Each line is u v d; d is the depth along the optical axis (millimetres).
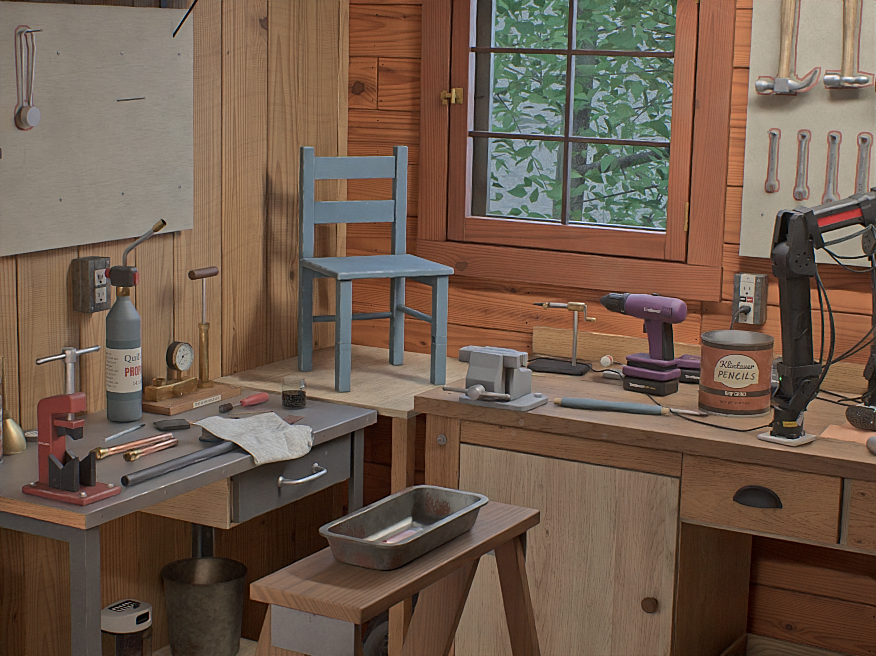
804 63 3618
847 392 3689
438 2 4074
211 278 3826
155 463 3095
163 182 3579
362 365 4074
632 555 3386
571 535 3451
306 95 4093
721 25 3717
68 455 2891
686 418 3391
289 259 4105
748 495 3215
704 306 3856
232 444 3196
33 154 3212
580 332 4005
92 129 3356
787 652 3693
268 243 4016
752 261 3780
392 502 2085
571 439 3421
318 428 3405
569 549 3459
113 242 3503
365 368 4038
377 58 4212
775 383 3586
